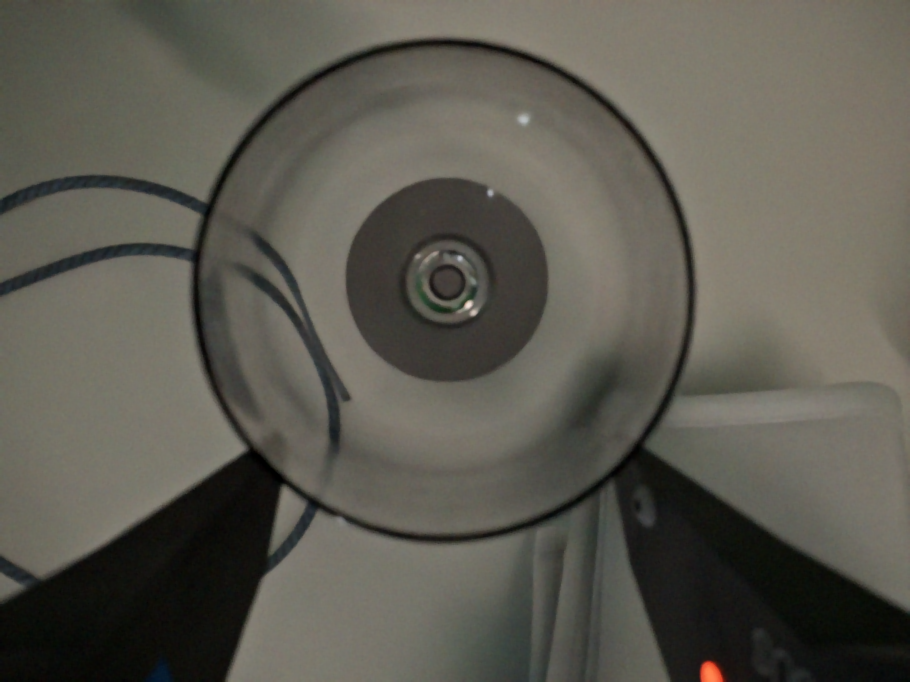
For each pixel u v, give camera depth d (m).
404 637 0.324
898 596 0.201
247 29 0.292
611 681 0.221
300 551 0.318
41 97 0.293
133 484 0.313
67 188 0.294
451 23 0.294
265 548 0.115
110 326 0.305
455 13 0.293
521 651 0.326
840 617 0.075
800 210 0.305
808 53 0.298
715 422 0.254
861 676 0.063
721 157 0.302
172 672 0.088
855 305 0.311
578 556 0.274
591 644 0.247
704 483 0.246
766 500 0.234
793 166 0.303
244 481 0.106
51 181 0.293
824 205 0.305
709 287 0.308
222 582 0.100
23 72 0.292
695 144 0.301
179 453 0.312
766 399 0.247
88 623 0.073
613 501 0.255
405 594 0.321
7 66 0.292
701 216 0.305
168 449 0.311
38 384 0.307
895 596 0.201
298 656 0.324
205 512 0.096
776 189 0.304
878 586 0.204
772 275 0.308
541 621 0.274
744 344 0.311
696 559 0.094
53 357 0.306
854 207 0.306
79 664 0.069
